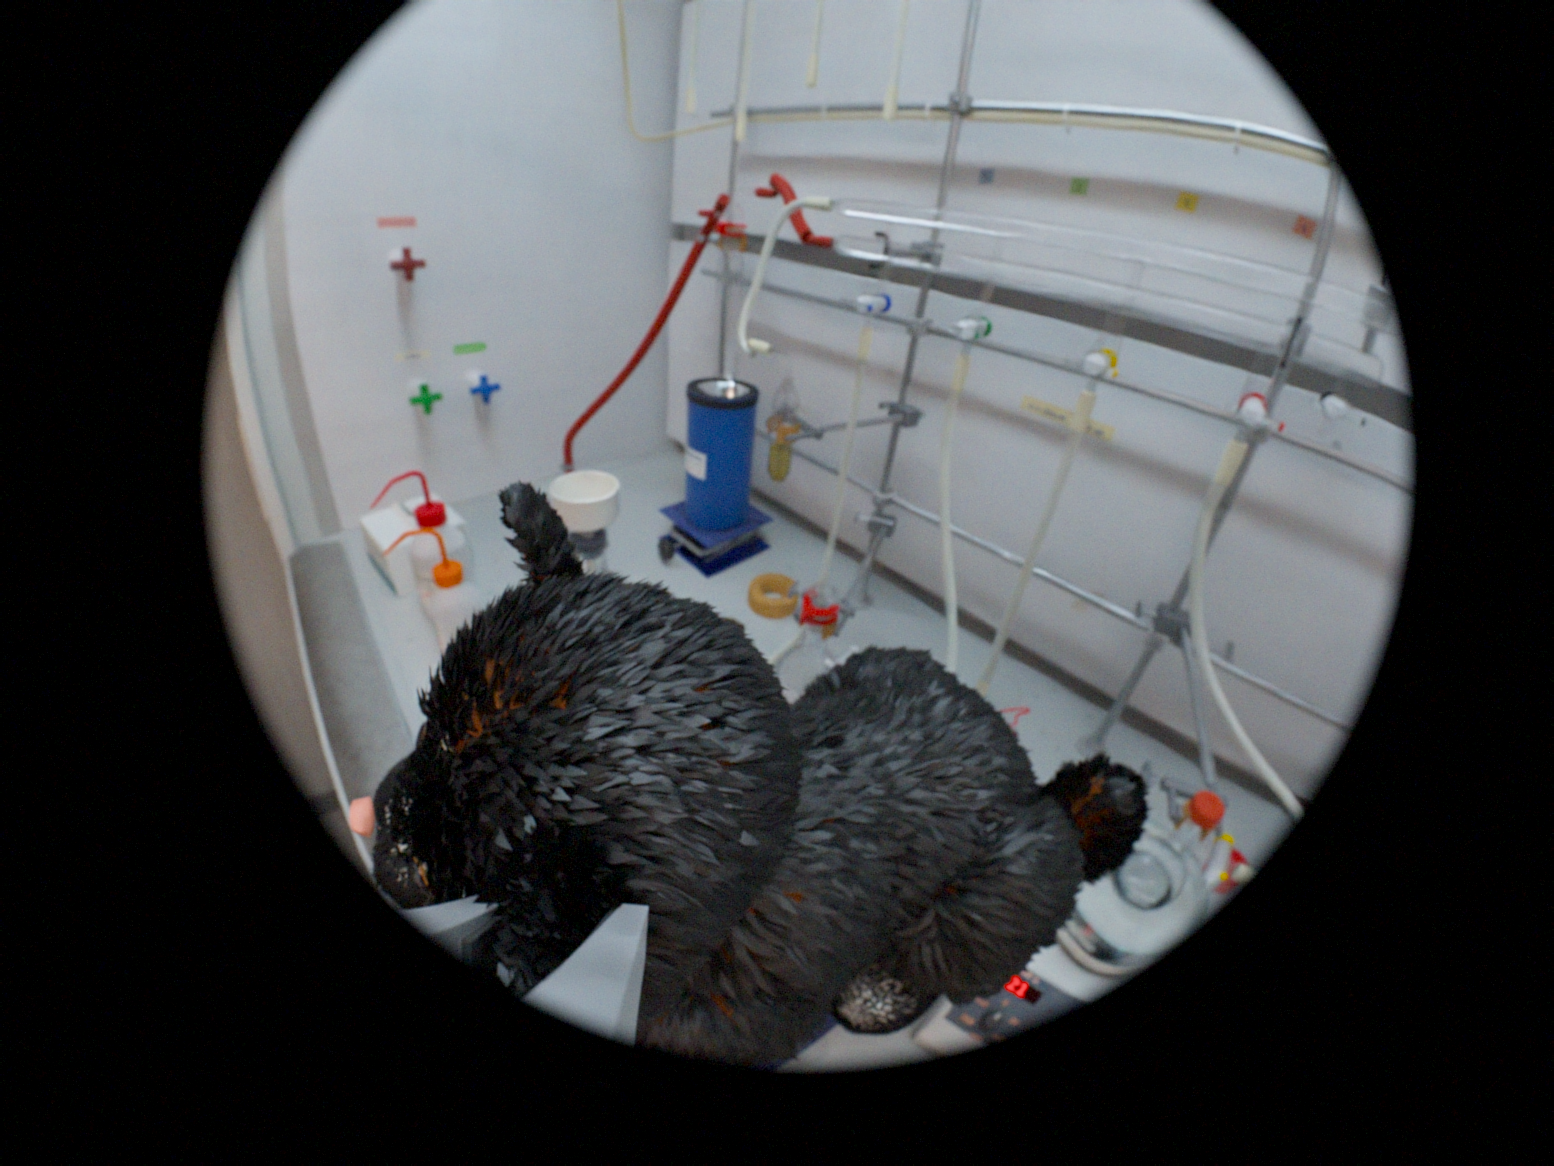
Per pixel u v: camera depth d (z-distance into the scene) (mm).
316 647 600
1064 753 647
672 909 108
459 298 870
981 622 868
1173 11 449
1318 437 469
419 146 734
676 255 1101
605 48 876
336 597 686
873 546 747
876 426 852
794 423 656
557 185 919
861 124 738
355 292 746
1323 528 480
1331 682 491
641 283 1125
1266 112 425
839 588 909
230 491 822
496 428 1006
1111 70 513
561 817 106
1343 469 457
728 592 864
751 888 135
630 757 121
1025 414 683
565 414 1107
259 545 894
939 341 741
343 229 700
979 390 718
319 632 619
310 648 599
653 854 111
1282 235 451
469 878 101
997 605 778
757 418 1047
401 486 906
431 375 881
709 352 1102
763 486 1085
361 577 754
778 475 1045
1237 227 477
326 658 585
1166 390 521
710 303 1062
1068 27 527
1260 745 558
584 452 1174
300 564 727
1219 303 507
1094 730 684
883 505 788
